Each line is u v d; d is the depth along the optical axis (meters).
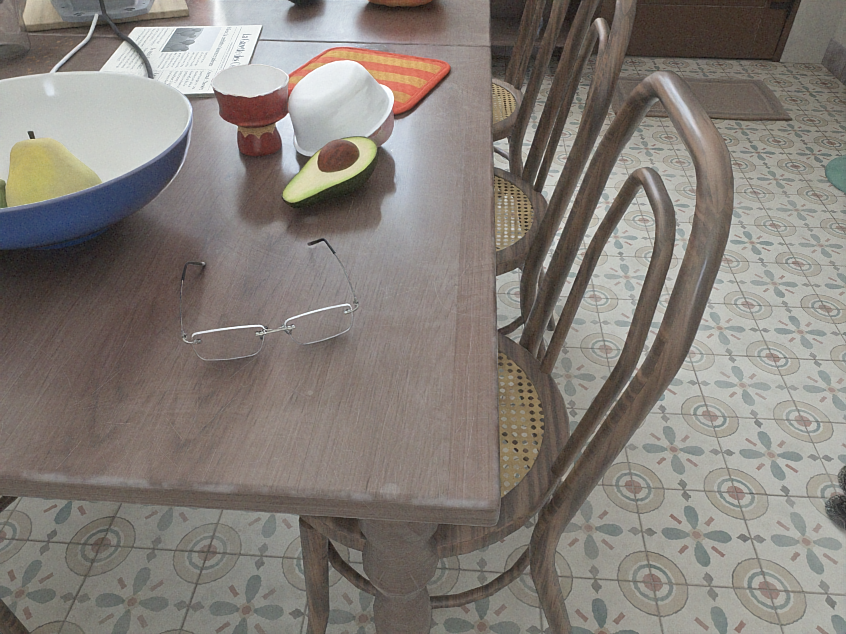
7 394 0.480
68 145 0.703
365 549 0.592
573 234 0.859
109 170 0.692
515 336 1.660
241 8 1.197
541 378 0.910
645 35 3.098
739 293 1.795
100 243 0.627
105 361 0.506
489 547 1.220
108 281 0.582
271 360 0.508
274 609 1.131
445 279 0.586
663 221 0.602
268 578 1.173
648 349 1.626
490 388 0.486
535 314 0.945
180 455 0.439
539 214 1.232
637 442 1.407
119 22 1.131
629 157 2.393
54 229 0.525
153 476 0.426
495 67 3.068
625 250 1.947
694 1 2.998
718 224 0.500
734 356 1.608
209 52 1.008
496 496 0.417
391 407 0.472
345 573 0.889
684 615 1.125
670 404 1.489
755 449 1.394
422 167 0.743
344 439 0.450
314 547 0.789
